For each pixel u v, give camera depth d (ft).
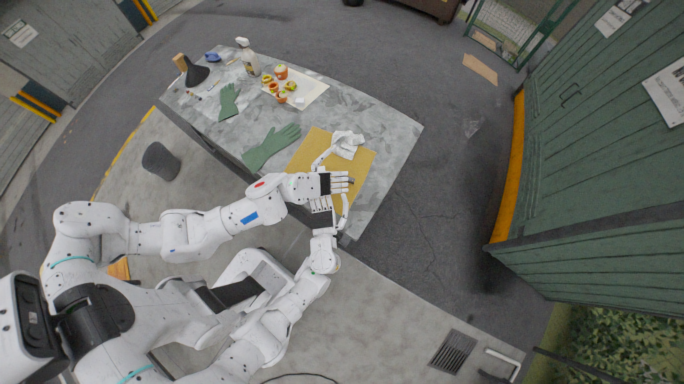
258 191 1.530
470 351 4.235
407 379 4.103
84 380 0.308
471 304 4.720
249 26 8.455
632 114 1.320
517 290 4.734
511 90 7.435
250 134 2.932
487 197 5.666
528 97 5.515
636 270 1.346
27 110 5.589
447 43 8.204
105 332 0.473
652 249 1.021
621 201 1.336
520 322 4.376
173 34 9.166
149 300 0.964
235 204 1.605
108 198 5.495
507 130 6.545
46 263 0.444
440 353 4.299
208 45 8.074
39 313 0.262
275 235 5.307
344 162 2.800
